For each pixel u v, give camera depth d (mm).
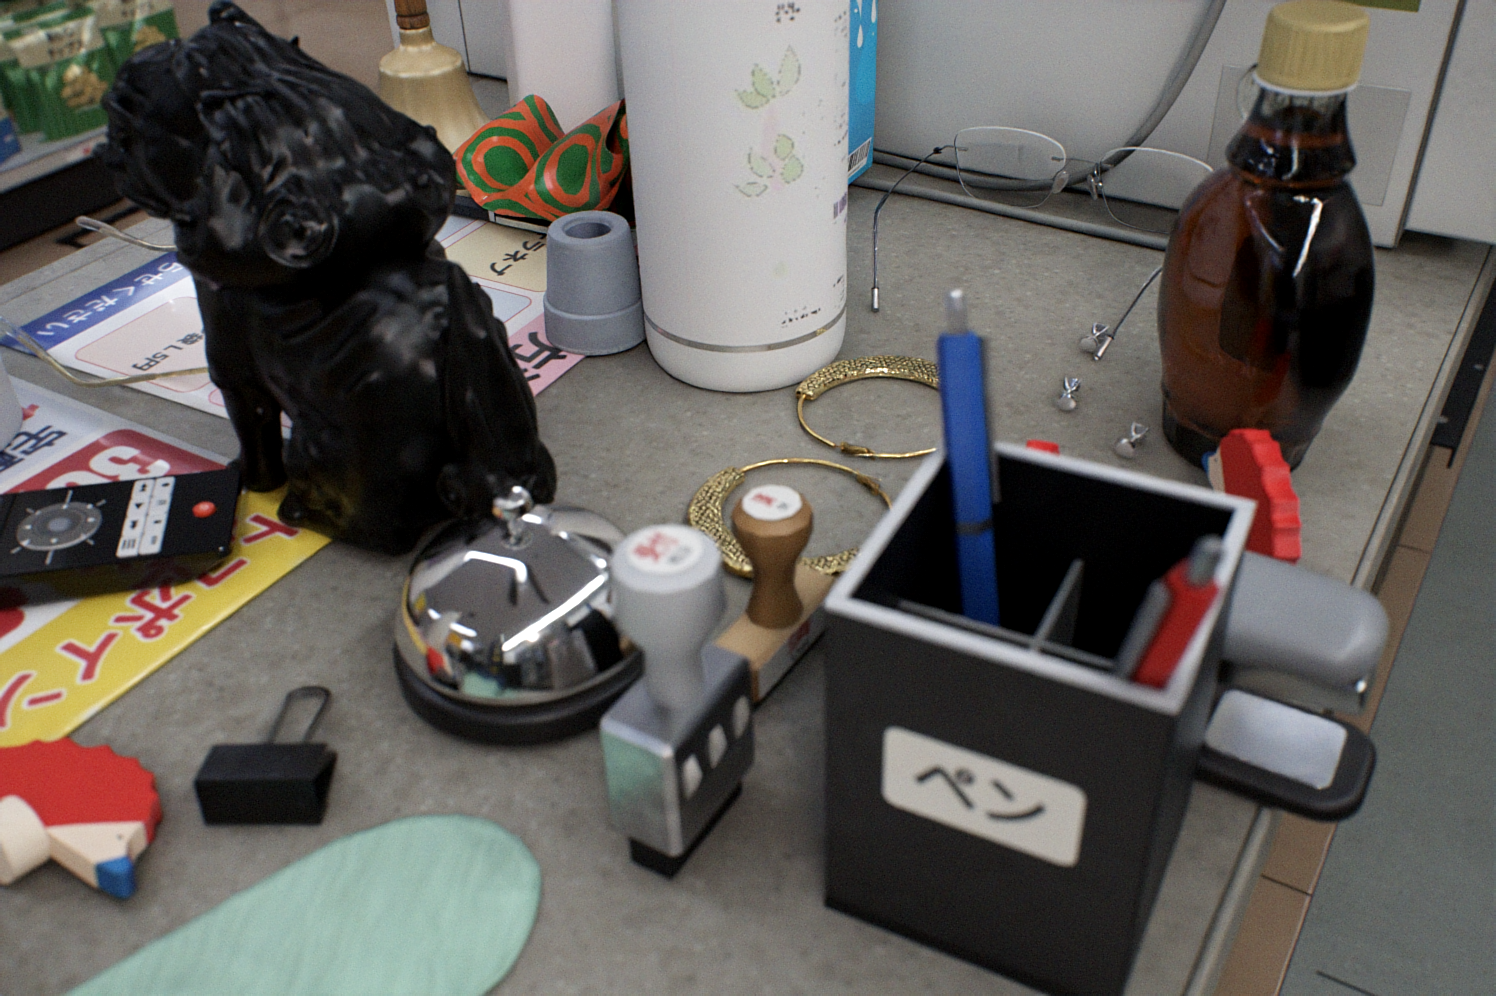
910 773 318
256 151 433
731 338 549
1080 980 329
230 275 438
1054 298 624
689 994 341
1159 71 658
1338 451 520
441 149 478
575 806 391
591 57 731
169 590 472
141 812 380
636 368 585
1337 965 1271
